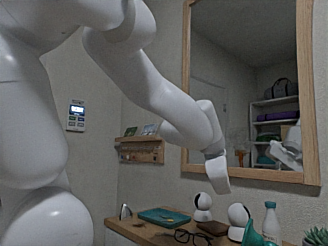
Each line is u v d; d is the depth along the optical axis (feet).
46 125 0.862
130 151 4.748
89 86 4.834
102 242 4.760
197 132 1.438
